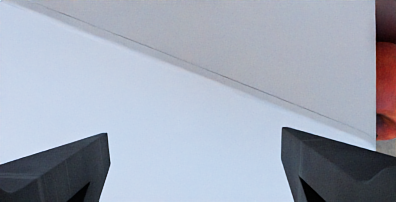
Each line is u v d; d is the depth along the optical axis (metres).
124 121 0.185
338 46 0.181
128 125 0.187
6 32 0.152
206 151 0.192
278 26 0.175
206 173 0.209
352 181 0.087
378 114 0.338
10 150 0.234
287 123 0.163
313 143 0.115
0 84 0.181
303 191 0.118
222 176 0.209
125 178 0.233
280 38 0.172
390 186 0.072
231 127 0.173
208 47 0.159
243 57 0.162
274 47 0.169
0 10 0.143
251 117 0.165
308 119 0.160
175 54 0.153
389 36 0.341
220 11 0.168
